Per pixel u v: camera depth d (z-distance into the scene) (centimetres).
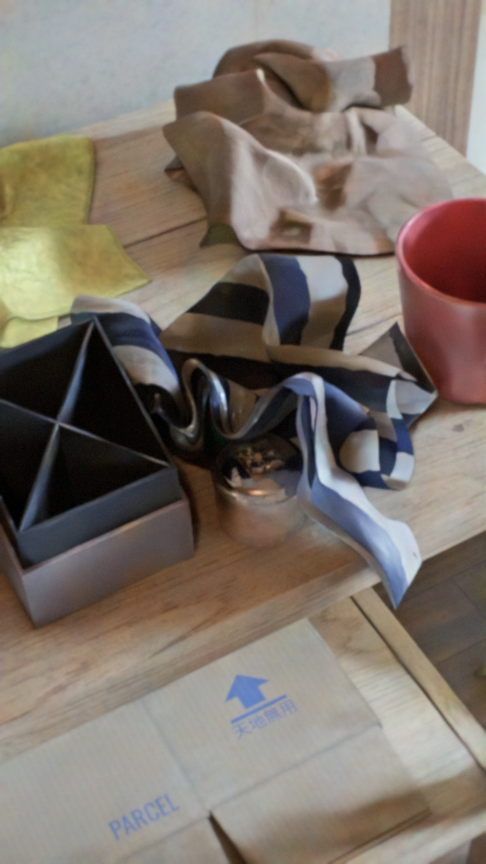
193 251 92.3
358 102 97.6
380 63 96.3
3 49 97.9
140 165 100.3
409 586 164.4
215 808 120.3
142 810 120.4
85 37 100.8
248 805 120.4
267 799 120.8
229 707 128.1
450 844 118.5
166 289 89.4
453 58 122.0
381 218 93.1
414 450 77.7
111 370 70.8
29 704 66.1
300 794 121.1
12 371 69.5
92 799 121.5
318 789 121.4
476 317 72.9
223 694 129.2
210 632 69.2
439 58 121.1
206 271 90.6
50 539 65.8
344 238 90.8
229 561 72.2
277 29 109.6
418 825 119.4
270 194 92.8
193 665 70.4
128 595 70.8
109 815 120.2
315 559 72.1
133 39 103.1
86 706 67.7
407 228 77.7
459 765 123.7
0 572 72.3
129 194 97.6
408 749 125.1
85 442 67.8
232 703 128.4
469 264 82.2
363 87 96.5
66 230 91.1
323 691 129.1
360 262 90.7
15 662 67.9
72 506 71.8
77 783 122.7
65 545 66.7
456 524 75.0
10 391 70.3
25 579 66.2
